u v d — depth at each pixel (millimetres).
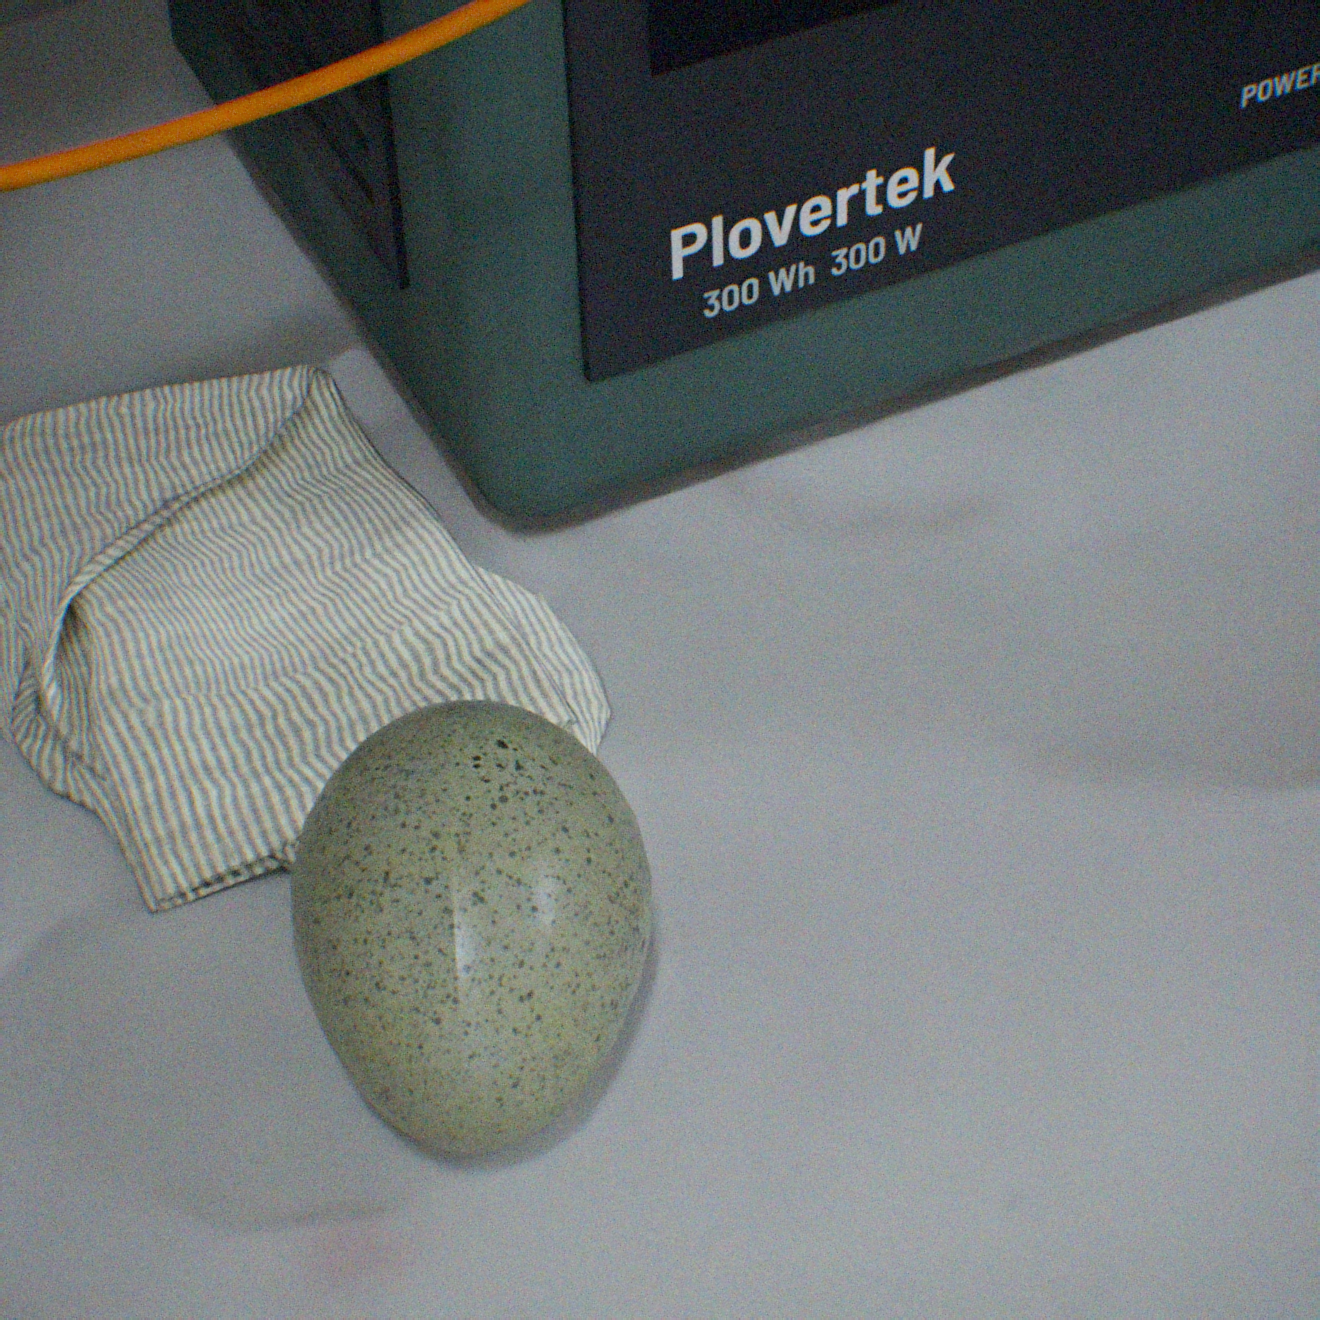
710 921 593
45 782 618
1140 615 645
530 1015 526
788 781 617
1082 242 667
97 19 802
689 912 595
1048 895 595
